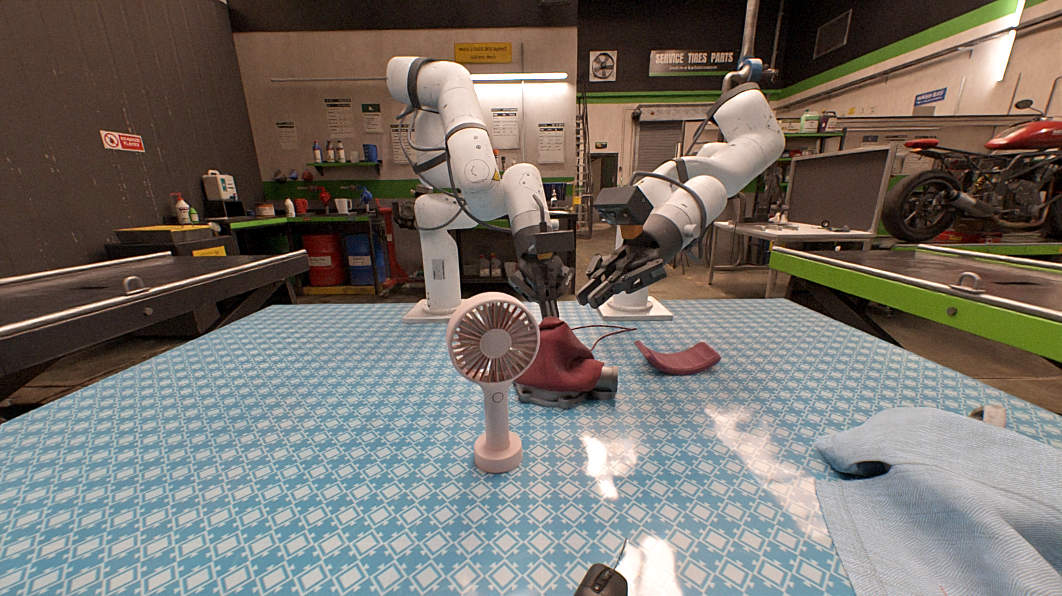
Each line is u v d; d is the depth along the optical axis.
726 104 0.726
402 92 0.759
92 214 2.768
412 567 0.355
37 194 2.463
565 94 4.218
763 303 1.152
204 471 0.482
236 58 4.124
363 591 0.334
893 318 3.300
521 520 0.404
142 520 0.410
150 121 3.193
